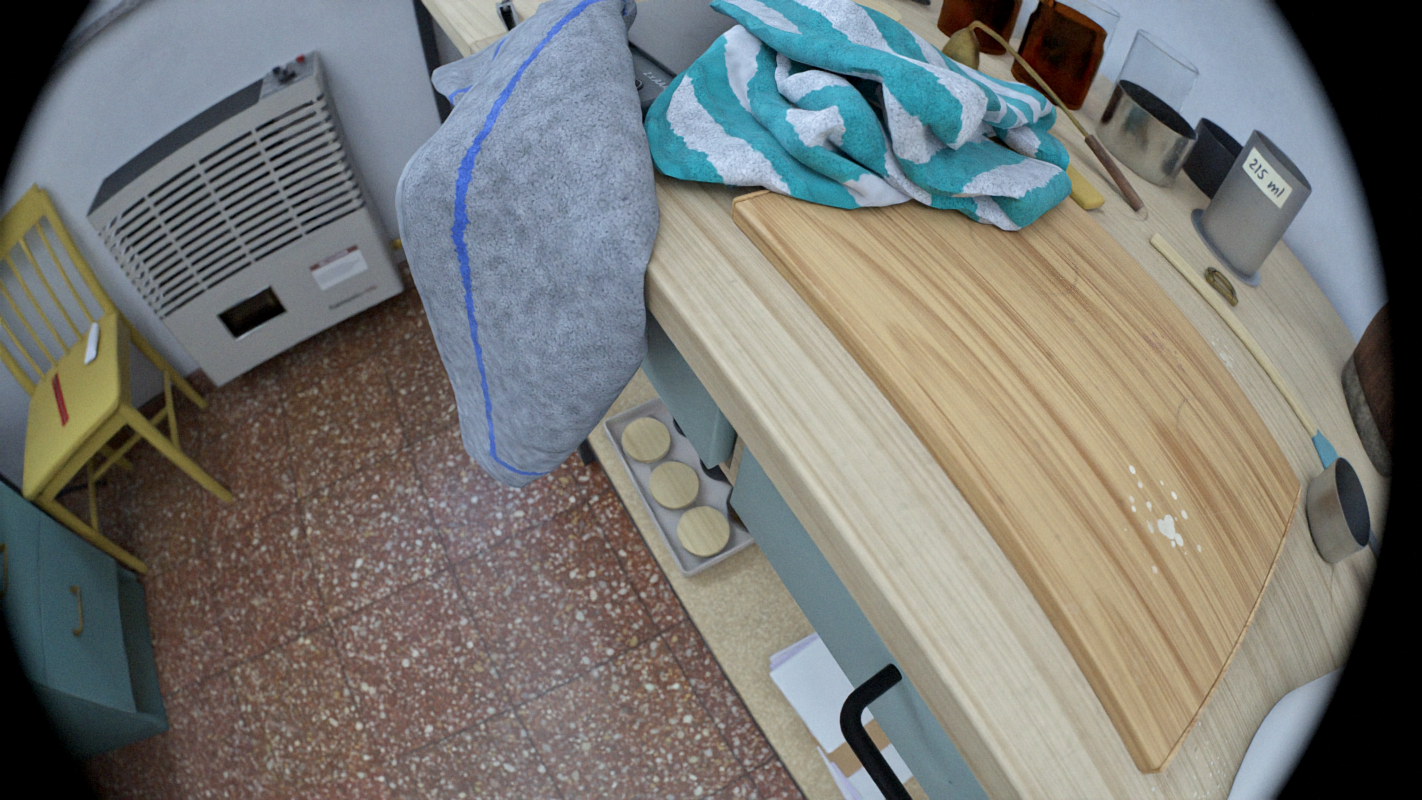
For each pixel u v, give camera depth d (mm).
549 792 829
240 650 895
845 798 638
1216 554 155
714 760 873
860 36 267
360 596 995
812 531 198
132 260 778
